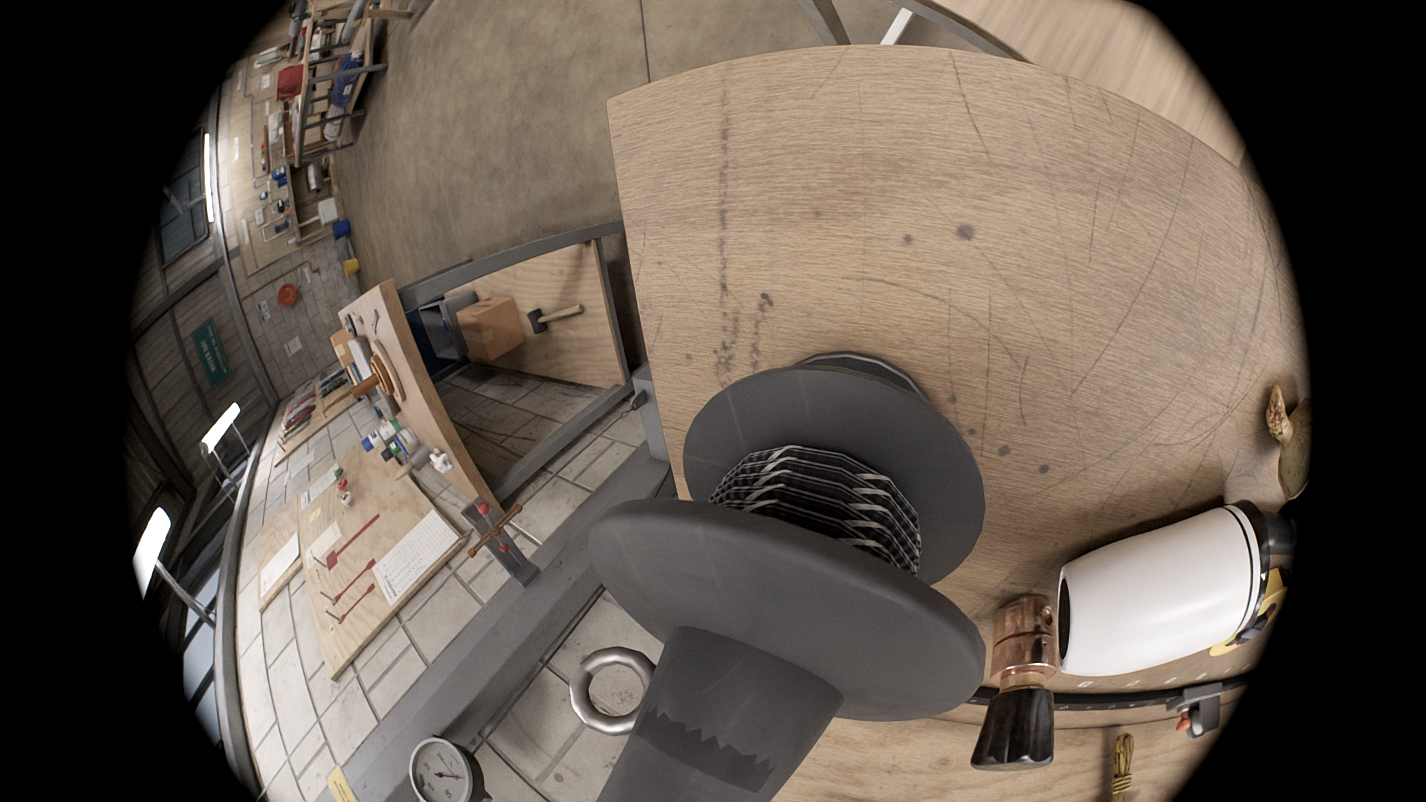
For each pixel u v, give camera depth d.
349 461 1.159
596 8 0.651
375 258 2.743
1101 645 0.081
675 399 0.234
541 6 0.668
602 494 0.950
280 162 1.508
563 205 1.238
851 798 0.289
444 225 1.707
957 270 0.115
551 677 0.523
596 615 0.645
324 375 2.738
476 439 1.241
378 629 0.532
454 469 0.801
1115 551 0.102
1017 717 0.109
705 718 0.064
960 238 0.108
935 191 0.103
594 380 1.361
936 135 0.089
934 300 0.127
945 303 0.125
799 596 0.060
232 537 0.571
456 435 0.710
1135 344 0.079
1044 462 0.131
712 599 0.074
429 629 0.575
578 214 1.234
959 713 0.324
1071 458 0.121
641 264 0.187
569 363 1.383
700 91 0.117
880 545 0.088
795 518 0.093
